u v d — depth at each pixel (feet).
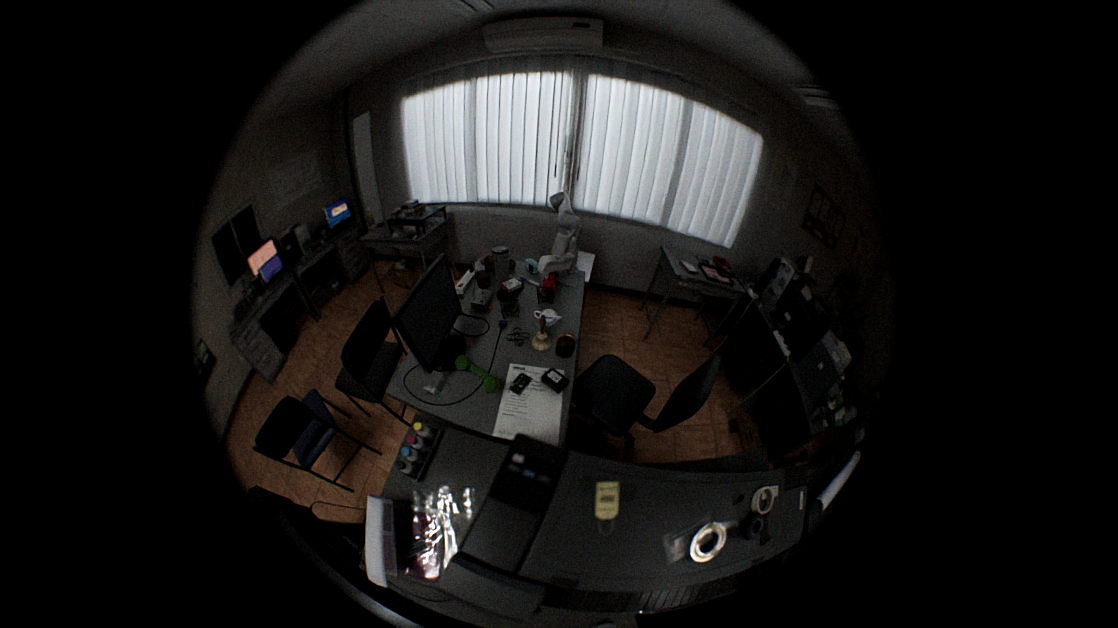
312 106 2.812
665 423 2.279
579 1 1.433
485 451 1.907
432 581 0.646
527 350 2.952
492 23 2.270
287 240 3.953
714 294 4.831
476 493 1.549
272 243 3.579
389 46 2.082
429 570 0.751
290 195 4.109
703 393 1.932
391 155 5.774
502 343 3.013
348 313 6.331
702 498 0.984
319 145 4.480
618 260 7.205
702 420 4.288
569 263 3.771
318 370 4.351
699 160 4.288
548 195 6.010
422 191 6.437
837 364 1.331
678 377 5.347
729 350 5.373
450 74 3.684
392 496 1.301
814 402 1.792
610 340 6.337
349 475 2.584
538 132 4.820
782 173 3.388
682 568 0.522
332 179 6.133
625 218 6.014
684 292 7.378
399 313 1.691
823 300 4.780
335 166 5.976
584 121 4.445
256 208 2.515
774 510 0.558
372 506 0.945
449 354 2.732
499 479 1.188
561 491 1.181
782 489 0.691
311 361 4.492
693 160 4.322
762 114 2.407
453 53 3.269
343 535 1.068
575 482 1.234
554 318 3.168
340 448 2.984
